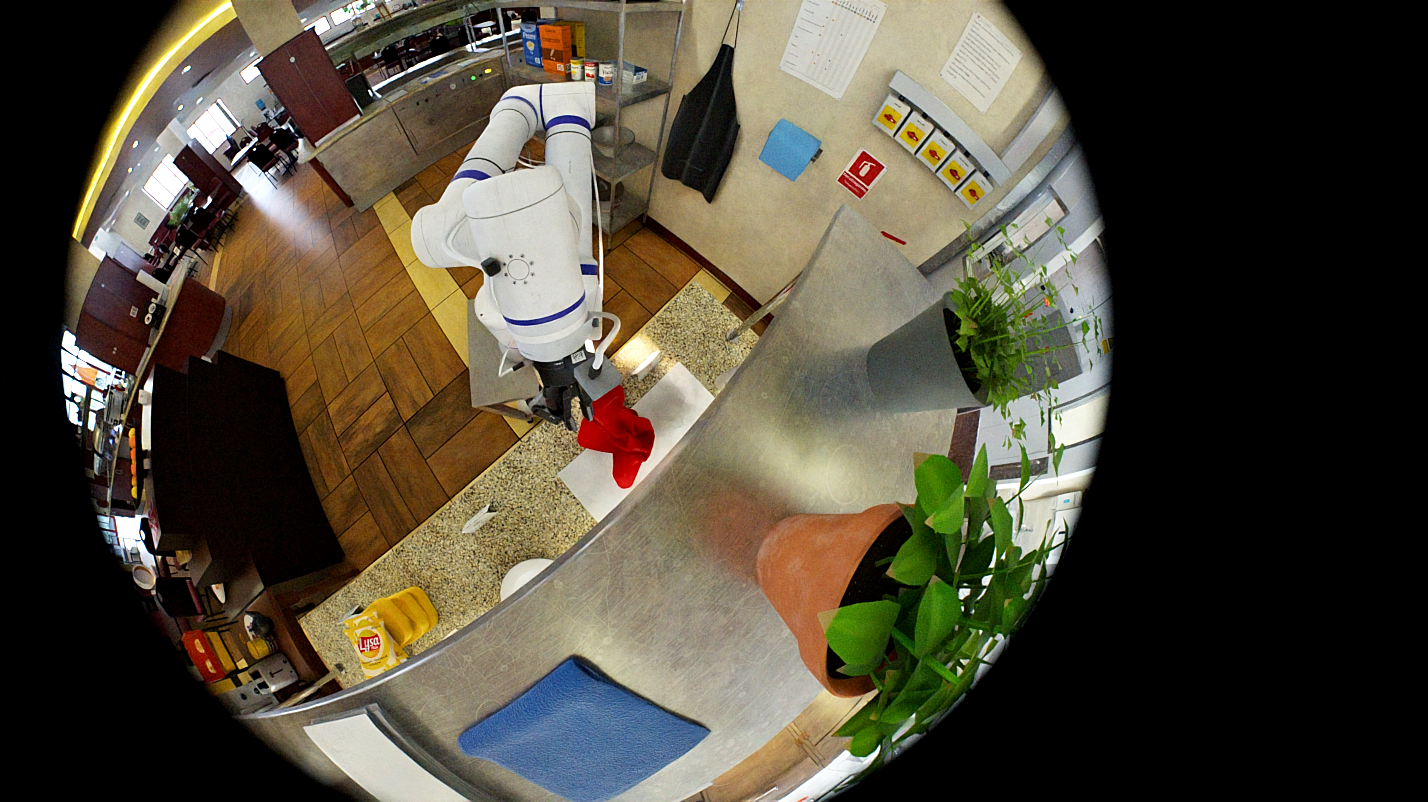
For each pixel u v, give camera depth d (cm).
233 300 211.9
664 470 20.9
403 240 223.0
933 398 14.7
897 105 46.2
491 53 225.1
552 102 59.4
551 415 36.3
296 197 286.9
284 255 233.1
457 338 181.1
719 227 163.7
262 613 43.8
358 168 207.0
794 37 59.9
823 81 64.6
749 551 17.4
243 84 329.2
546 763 7.9
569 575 17.5
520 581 53.4
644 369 73.6
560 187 22.4
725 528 18.5
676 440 70.0
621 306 187.7
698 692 11.9
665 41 98.4
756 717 9.3
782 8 54.1
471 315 96.5
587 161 64.4
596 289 68.4
